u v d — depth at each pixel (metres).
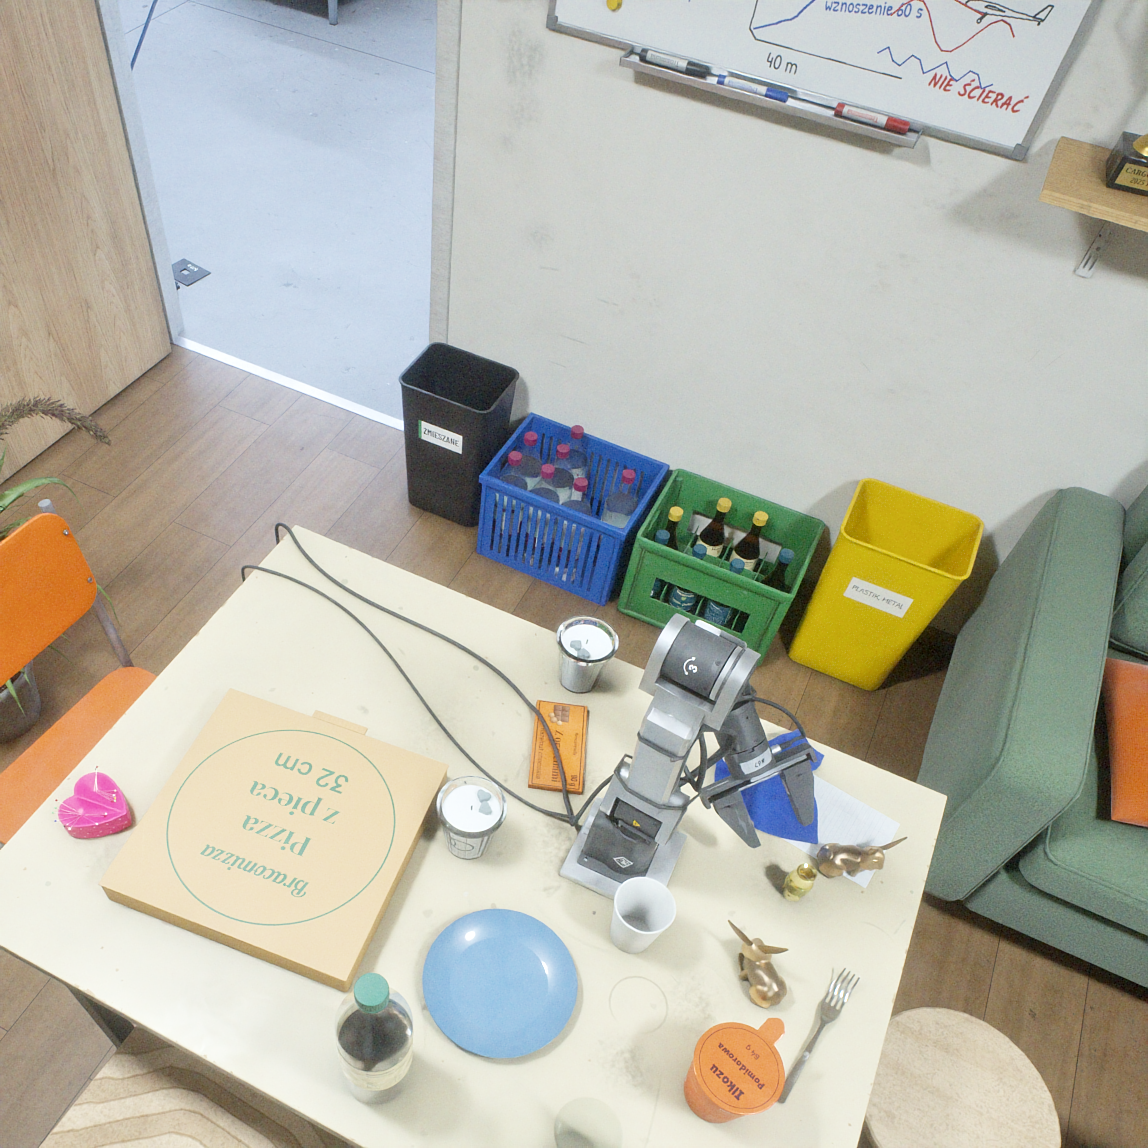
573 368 2.419
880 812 1.361
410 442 2.526
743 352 2.186
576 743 1.380
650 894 1.199
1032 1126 1.409
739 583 2.276
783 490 2.405
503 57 1.954
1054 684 1.702
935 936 2.078
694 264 2.089
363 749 1.312
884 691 2.451
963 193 1.769
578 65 1.903
